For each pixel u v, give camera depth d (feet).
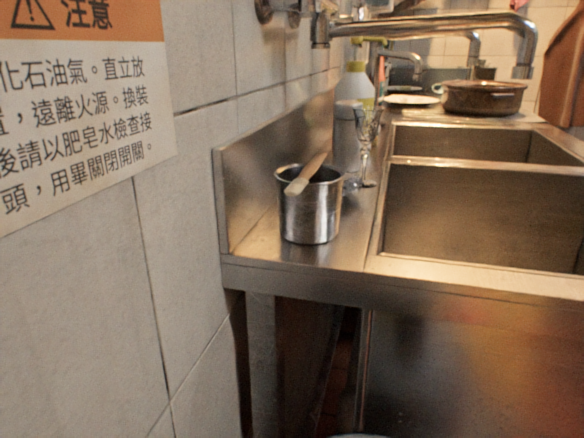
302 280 1.431
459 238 2.739
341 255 1.465
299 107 2.274
